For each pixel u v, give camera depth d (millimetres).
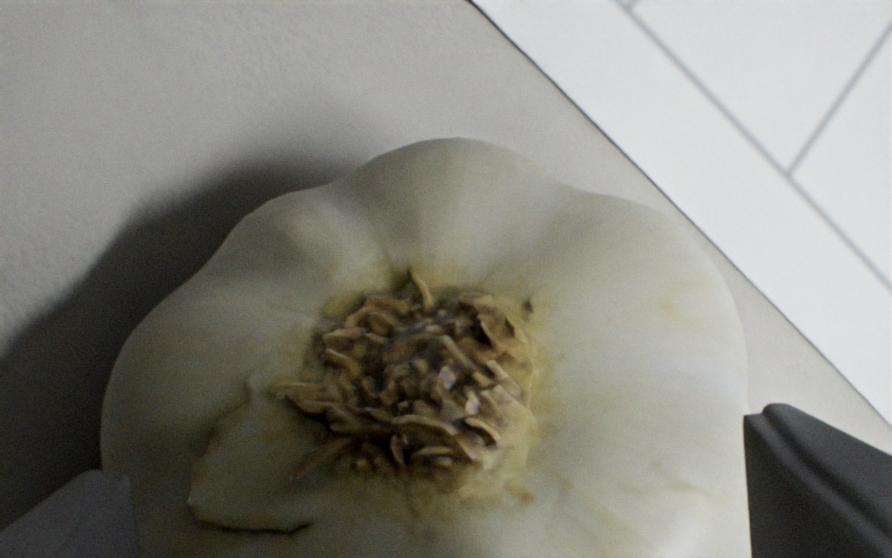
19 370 151
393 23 166
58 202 152
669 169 179
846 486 89
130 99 155
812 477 93
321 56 163
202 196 158
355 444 131
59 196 152
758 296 184
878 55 191
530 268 138
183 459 134
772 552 103
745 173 183
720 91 182
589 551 130
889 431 191
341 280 138
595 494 130
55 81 152
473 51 170
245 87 160
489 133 171
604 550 130
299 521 129
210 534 132
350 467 131
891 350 191
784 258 185
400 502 130
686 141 180
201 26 158
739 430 137
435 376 131
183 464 134
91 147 154
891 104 192
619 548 130
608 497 130
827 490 90
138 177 155
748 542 135
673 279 140
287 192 162
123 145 155
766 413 107
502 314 135
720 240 182
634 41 177
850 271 189
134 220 155
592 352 136
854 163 189
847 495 89
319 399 132
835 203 188
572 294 137
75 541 93
